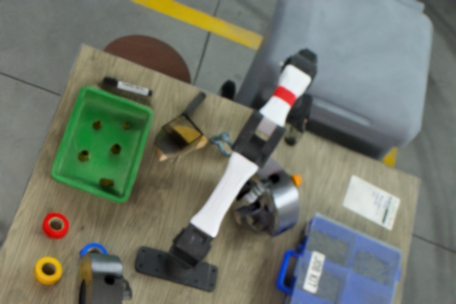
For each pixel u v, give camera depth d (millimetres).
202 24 4225
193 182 2922
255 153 2668
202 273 2792
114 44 3532
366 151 3229
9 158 3808
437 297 3852
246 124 2643
